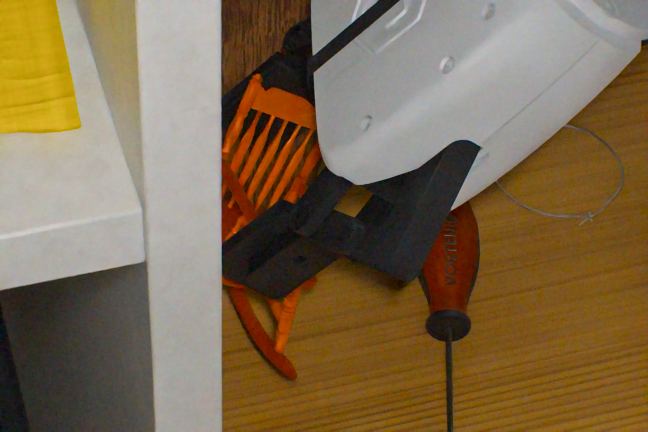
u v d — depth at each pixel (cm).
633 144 79.6
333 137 55.6
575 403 69.2
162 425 45.3
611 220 76.2
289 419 68.1
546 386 69.7
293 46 63.2
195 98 37.4
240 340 70.8
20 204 39.7
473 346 71.0
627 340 71.5
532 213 76.3
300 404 68.6
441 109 53.1
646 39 55.9
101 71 42.3
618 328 71.9
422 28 54.1
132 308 45.3
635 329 71.9
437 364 70.3
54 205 39.7
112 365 53.0
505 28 51.5
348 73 56.3
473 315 72.1
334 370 69.9
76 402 69.6
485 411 68.7
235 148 70.2
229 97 64.4
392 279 73.3
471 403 69.0
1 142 41.0
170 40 36.0
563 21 51.1
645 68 83.2
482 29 52.1
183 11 35.6
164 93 37.0
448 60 52.8
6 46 42.1
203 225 40.3
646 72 83.0
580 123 80.4
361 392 69.2
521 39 51.5
